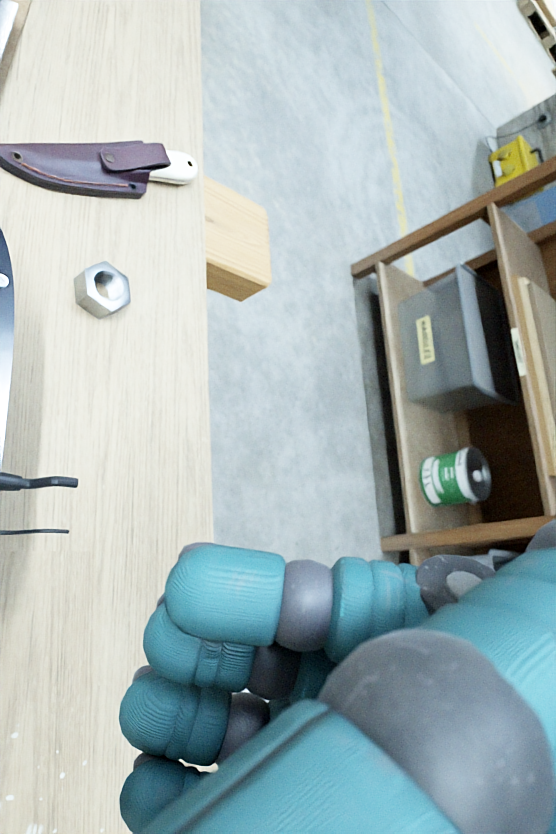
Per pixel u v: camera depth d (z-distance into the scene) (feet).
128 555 1.103
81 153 1.197
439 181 8.903
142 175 1.295
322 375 5.507
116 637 1.046
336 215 6.405
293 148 6.105
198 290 1.404
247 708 0.324
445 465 5.395
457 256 8.674
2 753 0.868
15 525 0.965
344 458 5.446
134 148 1.269
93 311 1.158
